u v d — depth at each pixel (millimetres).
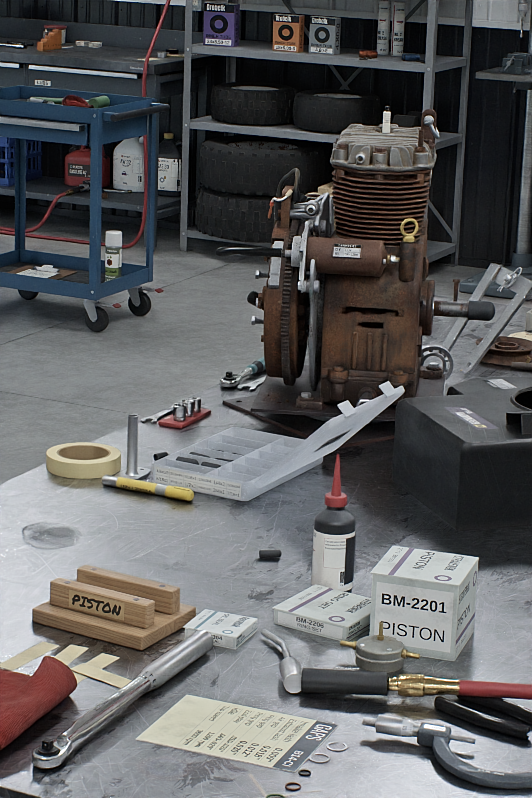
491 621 2518
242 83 9448
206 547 2748
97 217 7650
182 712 2220
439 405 3012
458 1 9072
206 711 2225
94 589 2444
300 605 2494
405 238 3239
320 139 9006
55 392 6946
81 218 10167
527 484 2865
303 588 2608
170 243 9608
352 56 8962
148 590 2463
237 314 8197
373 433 3292
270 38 9518
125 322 7995
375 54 8913
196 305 8332
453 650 2386
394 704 2263
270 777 2075
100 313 7780
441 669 2365
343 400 3316
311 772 2089
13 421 6583
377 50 9101
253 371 3636
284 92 9207
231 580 2628
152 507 2906
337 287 3270
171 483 2996
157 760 2105
